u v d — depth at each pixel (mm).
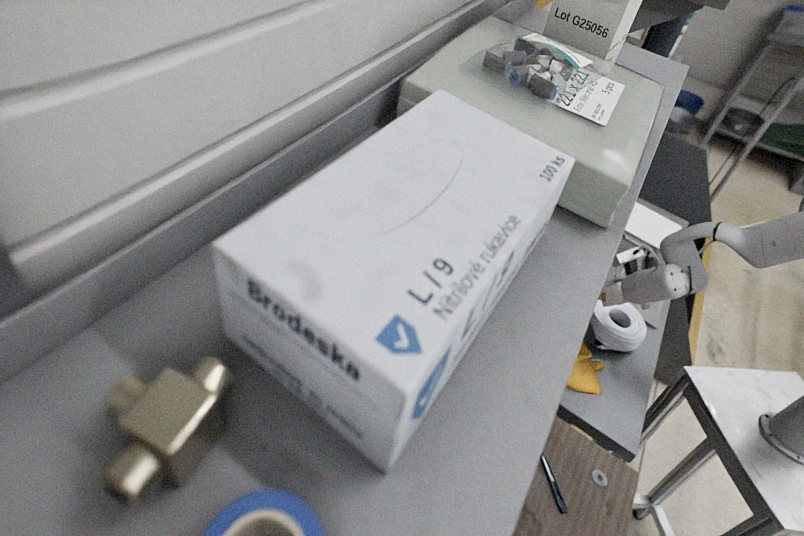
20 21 214
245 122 347
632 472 1185
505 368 312
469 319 266
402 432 236
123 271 286
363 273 251
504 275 312
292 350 251
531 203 319
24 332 251
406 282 253
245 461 247
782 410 1321
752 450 1292
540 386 308
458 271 265
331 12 380
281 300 234
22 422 244
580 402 1340
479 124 377
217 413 237
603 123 449
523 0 737
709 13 4325
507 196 320
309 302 232
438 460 264
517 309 348
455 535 241
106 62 246
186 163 319
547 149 368
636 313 1524
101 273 273
